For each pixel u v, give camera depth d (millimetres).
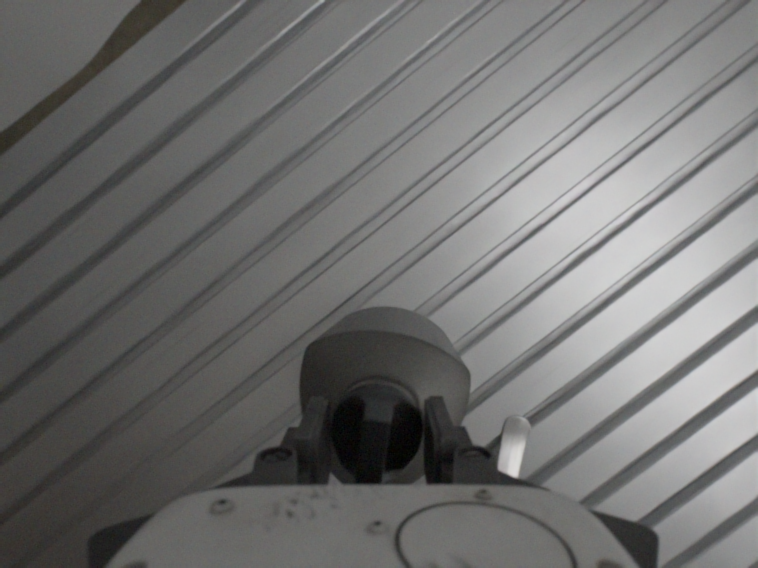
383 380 188
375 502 101
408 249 351
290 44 351
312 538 87
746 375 343
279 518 95
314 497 104
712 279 354
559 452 349
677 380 346
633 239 344
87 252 361
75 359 363
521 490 109
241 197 359
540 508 101
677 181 354
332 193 364
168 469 361
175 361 359
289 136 353
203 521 96
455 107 348
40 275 362
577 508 102
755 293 342
